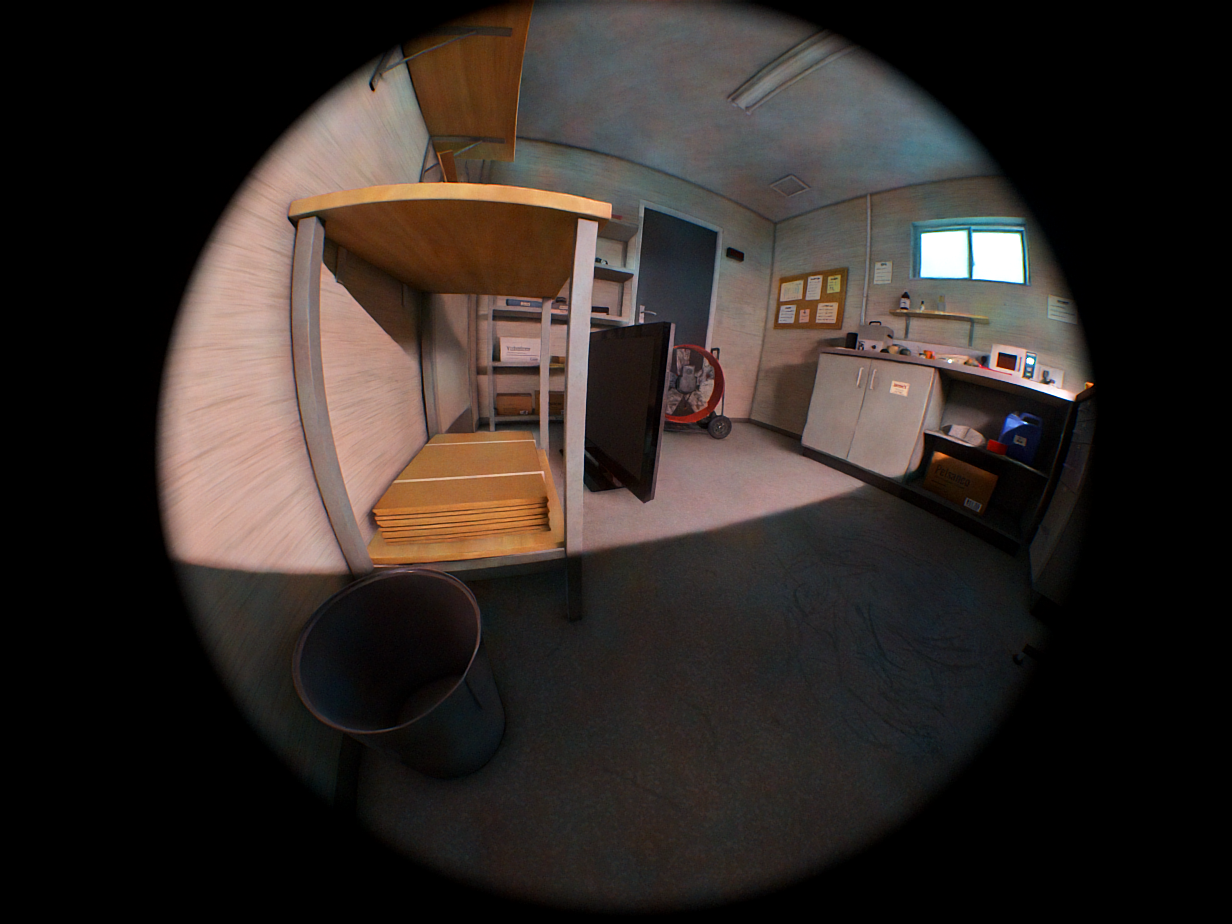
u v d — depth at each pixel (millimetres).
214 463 121
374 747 145
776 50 511
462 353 1436
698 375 2263
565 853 161
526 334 2007
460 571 432
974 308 1005
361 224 246
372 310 453
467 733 222
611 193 1819
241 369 153
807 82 656
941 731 229
